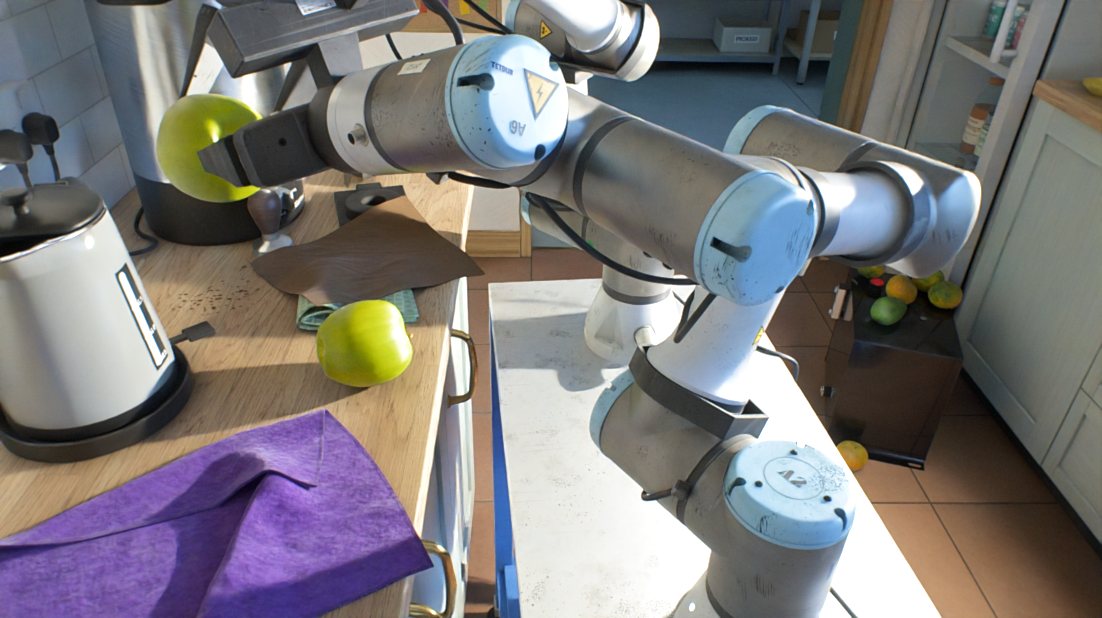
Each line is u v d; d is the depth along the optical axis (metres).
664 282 0.522
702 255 0.353
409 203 1.138
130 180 1.227
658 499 0.596
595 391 0.938
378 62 2.521
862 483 1.947
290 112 0.461
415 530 0.655
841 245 0.438
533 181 0.419
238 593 0.585
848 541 0.750
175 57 0.935
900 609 0.686
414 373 0.842
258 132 0.456
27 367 0.677
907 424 1.962
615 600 0.689
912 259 0.492
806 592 0.537
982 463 2.015
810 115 4.359
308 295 0.909
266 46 0.420
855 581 0.710
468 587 1.665
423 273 1.012
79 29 1.083
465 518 1.602
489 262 2.870
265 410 0.786
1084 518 1.715
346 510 0.672
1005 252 2.021
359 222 1.104
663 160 0.377
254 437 0.735
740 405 0.605
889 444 2.009
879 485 1.942
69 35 1.060
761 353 1.011
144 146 1.004
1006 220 2.005
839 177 0.438
